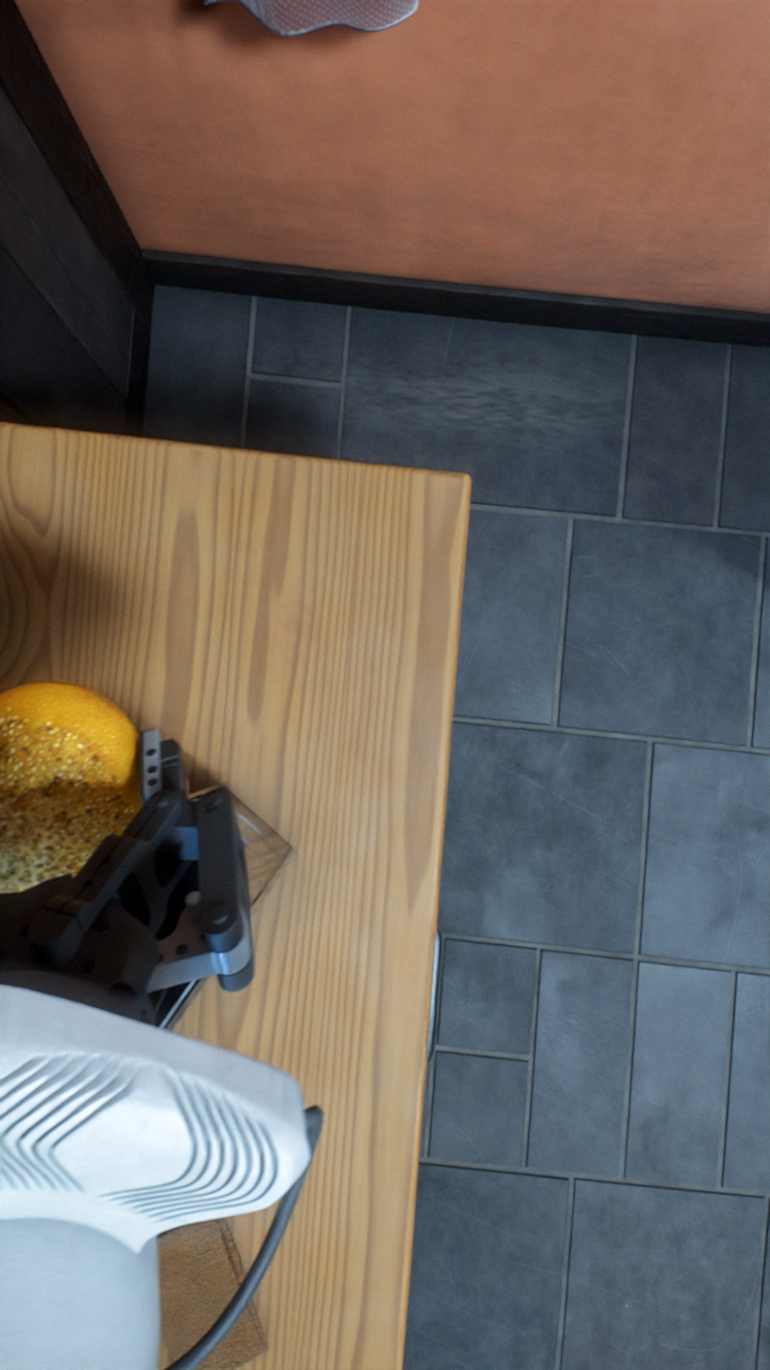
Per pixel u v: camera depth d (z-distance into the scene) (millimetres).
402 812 693
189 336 1513
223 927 289
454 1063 1479
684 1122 1478
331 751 694
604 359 1514
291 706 695
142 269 1437
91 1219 215
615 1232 1473
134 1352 210
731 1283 1471
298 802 693
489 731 1495
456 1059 1479
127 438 702
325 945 690
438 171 1153
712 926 1487
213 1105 212
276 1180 221
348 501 700
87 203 1182
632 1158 1476
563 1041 1481
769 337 1475
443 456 1508
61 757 349
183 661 696
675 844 1491
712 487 1509
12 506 699
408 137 1093
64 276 1129
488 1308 1468
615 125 1034
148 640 696
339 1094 687
